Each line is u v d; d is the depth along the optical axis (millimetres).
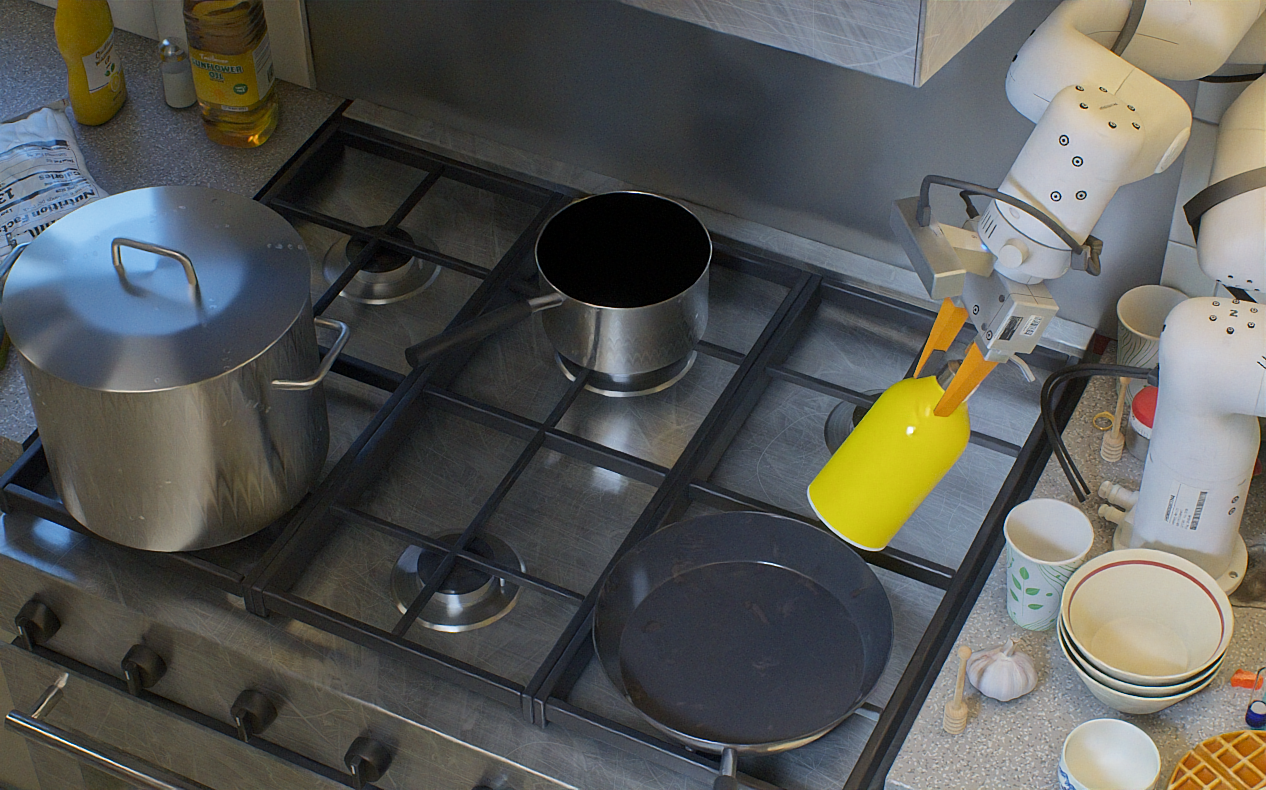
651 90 2530
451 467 2384
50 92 2773
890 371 2476
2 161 2587
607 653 2128
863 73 2383
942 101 2360
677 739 2062
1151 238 2353
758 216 2580
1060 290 2451
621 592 2176
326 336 2521
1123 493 2258
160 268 2179
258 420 2175
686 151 2566
